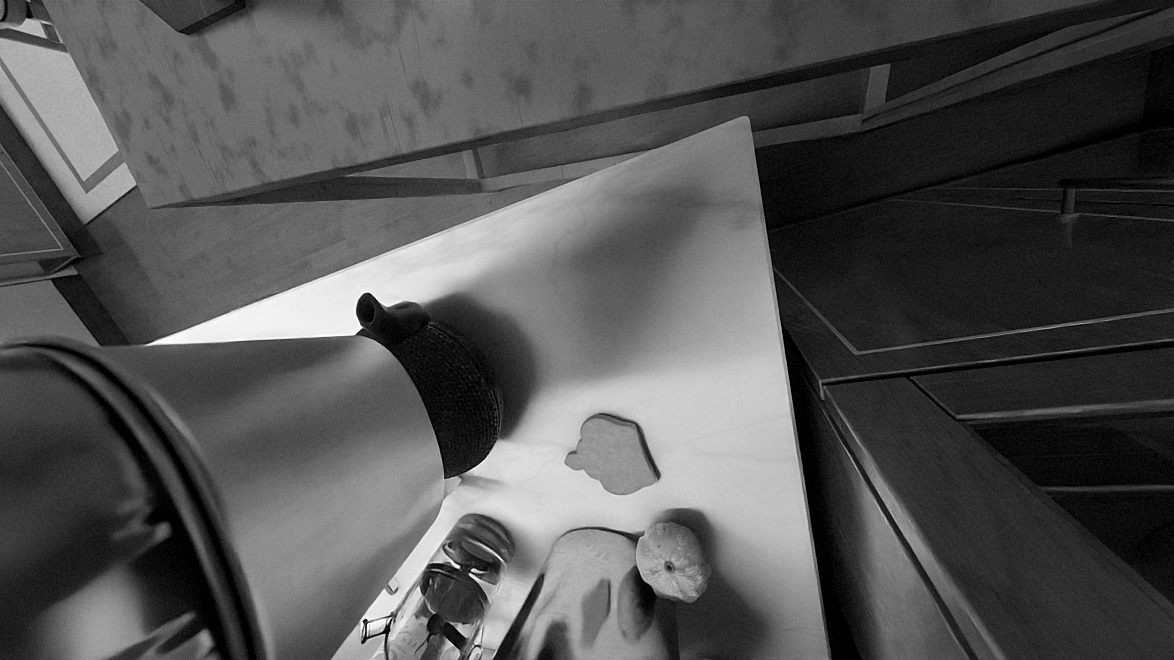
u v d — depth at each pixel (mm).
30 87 1722
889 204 778
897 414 224
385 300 360
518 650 285
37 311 2046
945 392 229
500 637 540
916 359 268
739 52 232
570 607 305
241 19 324
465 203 1286
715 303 267
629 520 374
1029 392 209
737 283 257
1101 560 131
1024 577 133
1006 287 322
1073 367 216
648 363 301
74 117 1710
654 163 244
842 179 947
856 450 221
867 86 768
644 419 323
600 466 345
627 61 251
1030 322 267
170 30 350
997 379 225
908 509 169
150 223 1835
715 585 372
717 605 382
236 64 343
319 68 320
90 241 2020
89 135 1726
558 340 318
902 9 204
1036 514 150
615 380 316
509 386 354
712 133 228
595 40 252
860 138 906
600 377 320
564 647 275
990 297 315
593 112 270
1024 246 387
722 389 290
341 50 308
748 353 273
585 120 299
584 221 273
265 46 327
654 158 243
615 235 270
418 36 285
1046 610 123
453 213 1315
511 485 407
